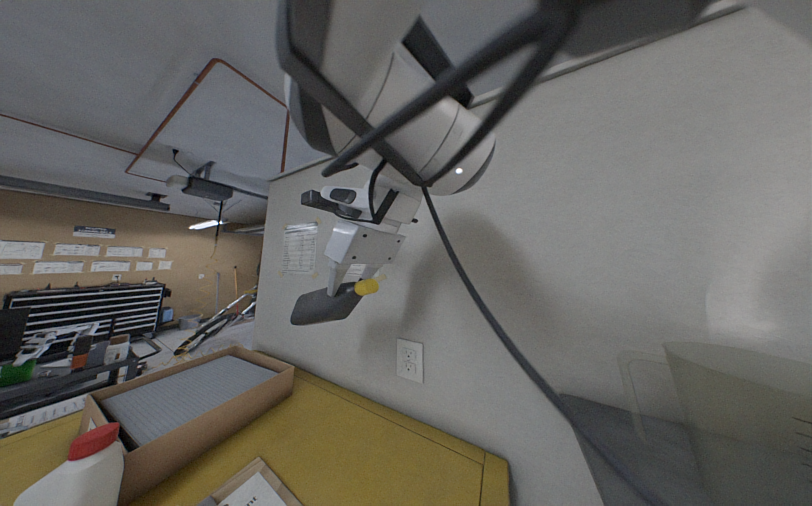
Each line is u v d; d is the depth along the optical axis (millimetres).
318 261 630
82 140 1292
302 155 1473
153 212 3085
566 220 332
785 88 243
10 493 276
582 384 296
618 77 324
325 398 468
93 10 622
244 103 988
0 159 1534
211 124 1140
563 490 291
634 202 295
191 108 1021
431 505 263
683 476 186
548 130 363
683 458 203
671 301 265
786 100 242
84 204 2576
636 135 304
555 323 321
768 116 247
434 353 411
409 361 430
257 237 4378
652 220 283
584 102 342
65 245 2446
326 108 102
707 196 262
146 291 2706
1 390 789
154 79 858
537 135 371
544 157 360
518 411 330
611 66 330
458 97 148
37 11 625
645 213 288
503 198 385
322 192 225
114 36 694
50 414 944
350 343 523
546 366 320
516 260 360
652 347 268
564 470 294
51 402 1019
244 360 578
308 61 75
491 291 374
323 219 646
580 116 342
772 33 253
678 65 291
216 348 2472
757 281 235
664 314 266
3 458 325
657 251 277
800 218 227
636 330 277
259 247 4402
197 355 2287
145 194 2336
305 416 414
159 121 1116
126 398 392
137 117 1085
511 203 377
